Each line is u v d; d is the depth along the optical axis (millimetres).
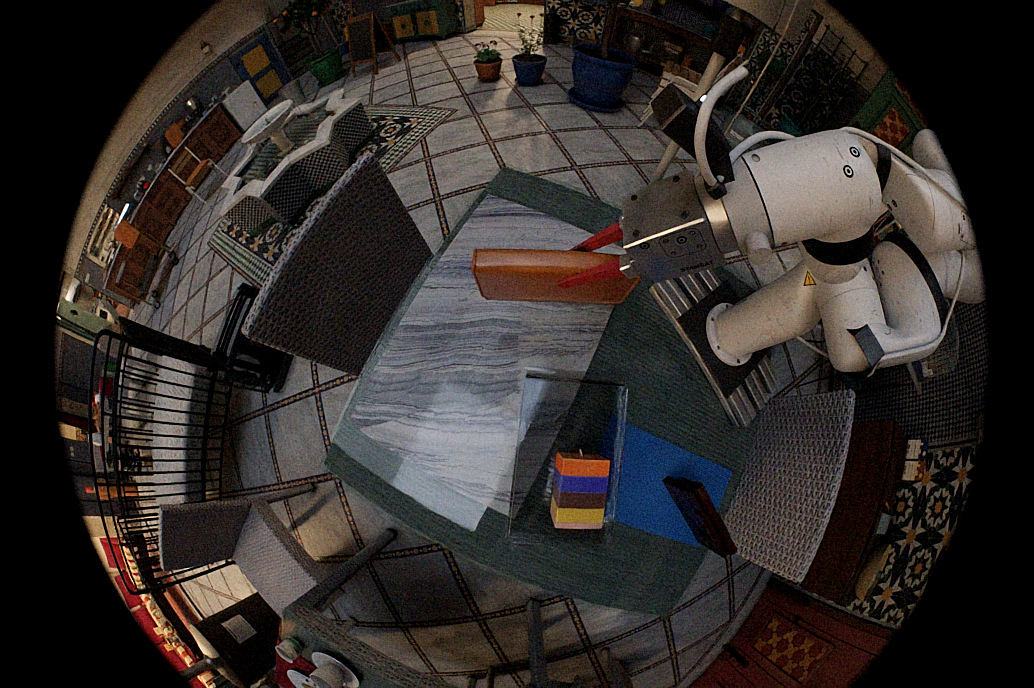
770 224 126
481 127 1627
